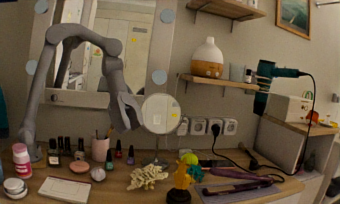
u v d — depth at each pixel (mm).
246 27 947
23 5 623
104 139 728
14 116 704
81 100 760
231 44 940
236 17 863
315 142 989
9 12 604
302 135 761
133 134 888
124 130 635
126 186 592
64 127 790
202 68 734
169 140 943
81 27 607
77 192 486
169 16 727
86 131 823
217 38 914
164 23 797
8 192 370
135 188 591
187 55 889
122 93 670
